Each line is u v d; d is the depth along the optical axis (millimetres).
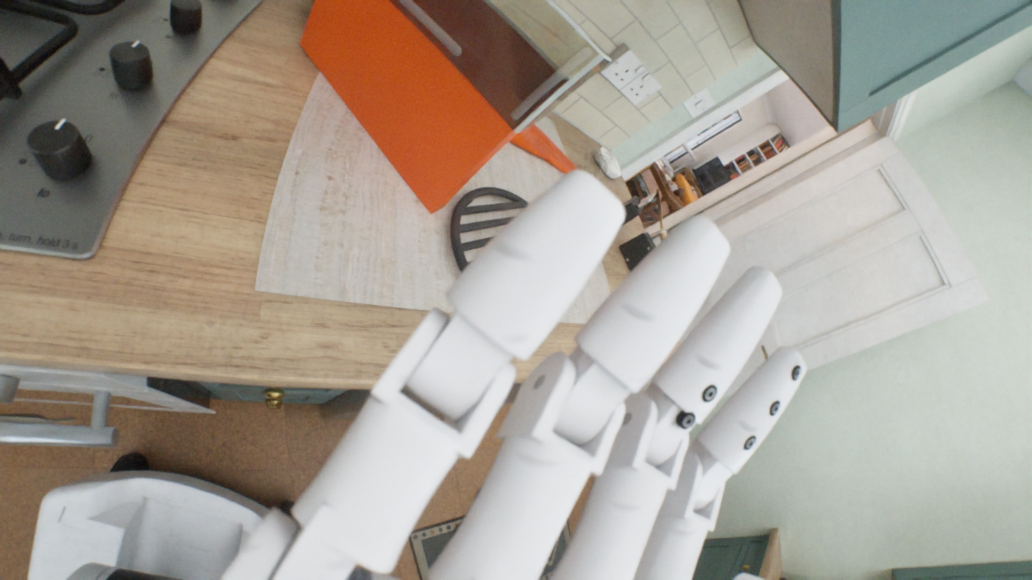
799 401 1109
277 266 213
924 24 162
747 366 1219
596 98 678
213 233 181
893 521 625
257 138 226
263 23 257
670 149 872
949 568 394
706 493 54
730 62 554
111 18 119
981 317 511
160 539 301
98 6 102
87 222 105
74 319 93
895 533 603
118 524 237
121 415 457
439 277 318
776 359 55
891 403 763
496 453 1282
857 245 868
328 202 262
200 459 579
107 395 172
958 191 580
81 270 101
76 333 92
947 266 566
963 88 449
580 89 649
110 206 119
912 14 157
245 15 235
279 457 751
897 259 734
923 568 466
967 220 558
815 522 886
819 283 1008
